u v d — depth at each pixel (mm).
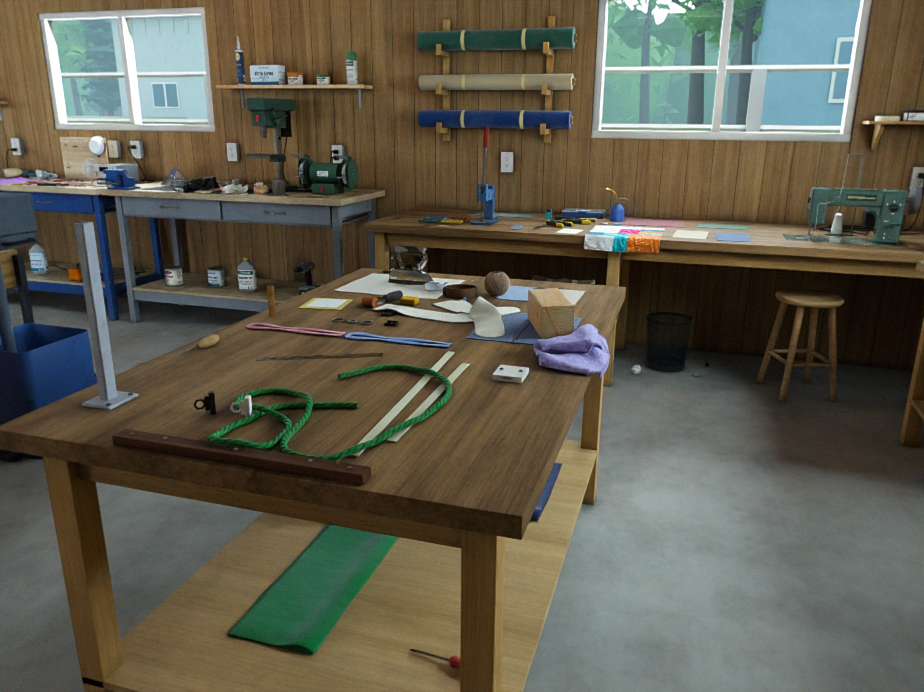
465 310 2156
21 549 2365
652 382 3924
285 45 4722
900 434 3221
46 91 5364
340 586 1804
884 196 3426
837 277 4134
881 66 3794
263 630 1665
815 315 3772
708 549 2399
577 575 2256
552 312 1885
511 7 4250
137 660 1581
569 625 2033
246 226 5180
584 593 2171
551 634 1997
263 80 4698
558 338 1795
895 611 2103
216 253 5317
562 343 1731
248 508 1299
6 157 5494
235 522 2533
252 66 4703
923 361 3061
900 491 2788
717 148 4133
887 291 4078
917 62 3743
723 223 4106
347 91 4684
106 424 1360
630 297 4513
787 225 4050
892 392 3810
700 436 3258
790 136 4016
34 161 5572
